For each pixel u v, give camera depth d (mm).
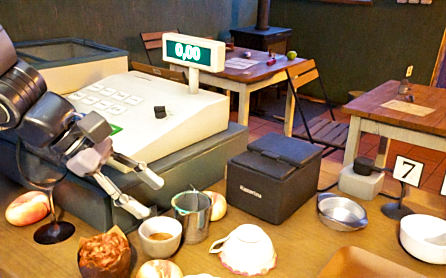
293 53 3038
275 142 939
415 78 4085
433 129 1904
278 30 4283
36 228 823
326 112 4327
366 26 4217
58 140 497
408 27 3996
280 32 4221
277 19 4790
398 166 893
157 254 717
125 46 3453
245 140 1057
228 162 875
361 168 971
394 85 2521
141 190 803
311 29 4573
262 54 3232
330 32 4454
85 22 3118
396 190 1013
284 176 821
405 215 902
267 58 3107
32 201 838
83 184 789
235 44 4263
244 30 4210
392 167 3215
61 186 833
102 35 3257
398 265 734
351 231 850
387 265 742
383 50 4184
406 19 3988
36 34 2866
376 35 4184
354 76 4433
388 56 4173
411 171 875
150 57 3696
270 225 855
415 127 1945
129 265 691
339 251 760
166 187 860
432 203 967
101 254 644
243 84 2646
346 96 4550
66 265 730
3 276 736
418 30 3954
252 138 1267
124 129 877
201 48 937
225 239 749
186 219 842
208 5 4110
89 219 804
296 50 4754
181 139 902
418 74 4059
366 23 4209
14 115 462
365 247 806
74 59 2432
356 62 4378
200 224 775
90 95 1031
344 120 4126
